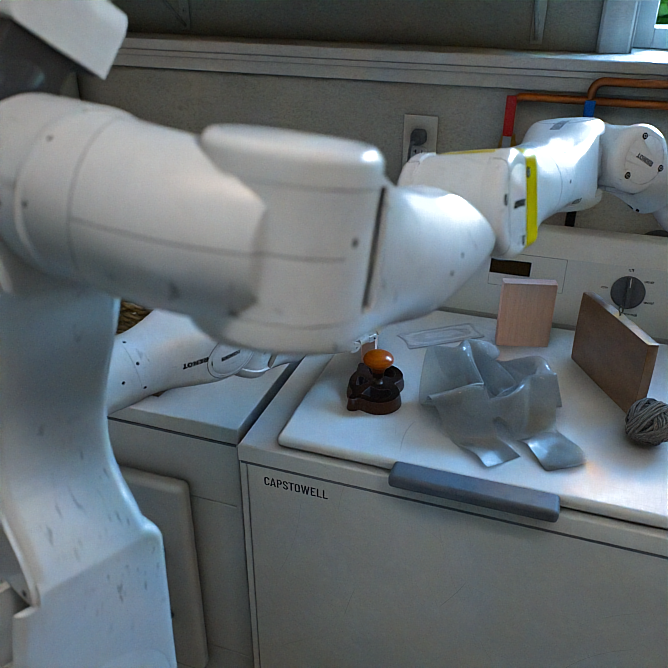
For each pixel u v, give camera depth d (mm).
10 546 499
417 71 1400
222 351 813
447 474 940
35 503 514
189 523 1163
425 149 1468
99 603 545
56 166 354
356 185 335
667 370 1184
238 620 1274
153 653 616
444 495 920
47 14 412
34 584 499
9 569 512
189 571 1204
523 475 943
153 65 1575
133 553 557
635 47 1446
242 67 1511
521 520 933
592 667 1010
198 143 368
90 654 555
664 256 1280
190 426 1094
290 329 346
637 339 1025
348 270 351
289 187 322
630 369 1049
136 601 578
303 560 1103
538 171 621
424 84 1417
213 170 328
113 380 748
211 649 1340
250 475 1057
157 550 578
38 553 502
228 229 322
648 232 1370
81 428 540
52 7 413
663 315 1293
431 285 445
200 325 362
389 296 401
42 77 427
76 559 519
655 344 1004
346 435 1018
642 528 888
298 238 331
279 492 1054
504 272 1366
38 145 369
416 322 1332
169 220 323
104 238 336
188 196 323
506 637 1037
